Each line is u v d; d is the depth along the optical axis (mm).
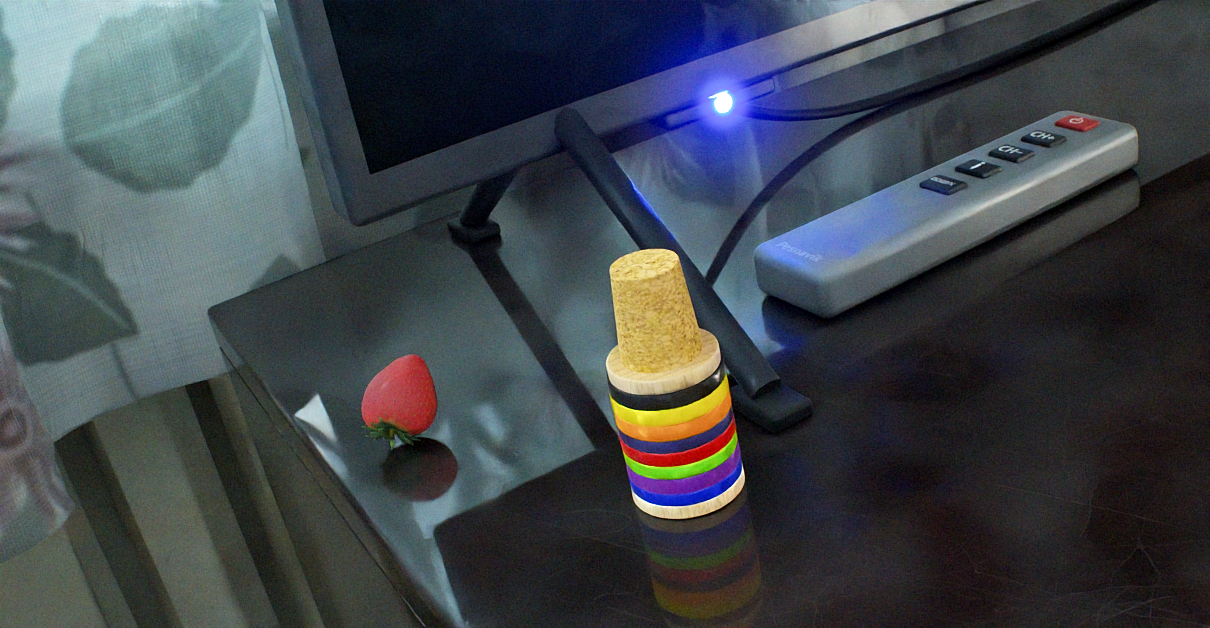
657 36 450
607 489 371
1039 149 490
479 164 431
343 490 399
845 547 325
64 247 544
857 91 657
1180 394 355
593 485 374
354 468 409
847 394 392
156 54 524
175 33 525
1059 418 357
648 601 321
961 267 454
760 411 382
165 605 769
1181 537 300
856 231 452
